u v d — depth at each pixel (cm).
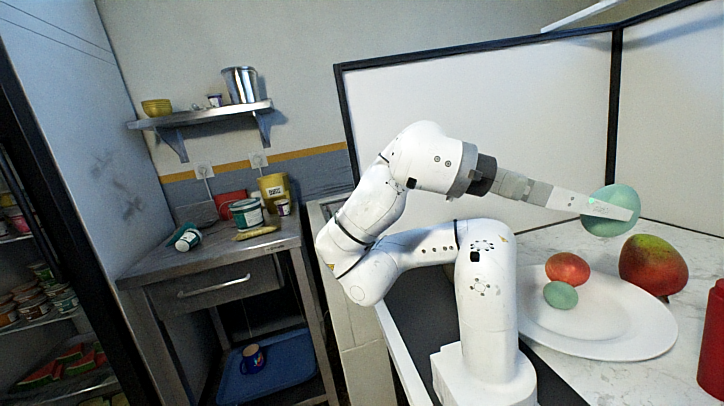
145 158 127.9
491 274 35.6
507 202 98.9
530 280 69.2
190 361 126.9
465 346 41.6
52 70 86.6
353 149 82.9
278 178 127.6
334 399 117.2
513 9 160.1
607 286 62.0
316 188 156.4
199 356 135.9
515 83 89.8
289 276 160.9
